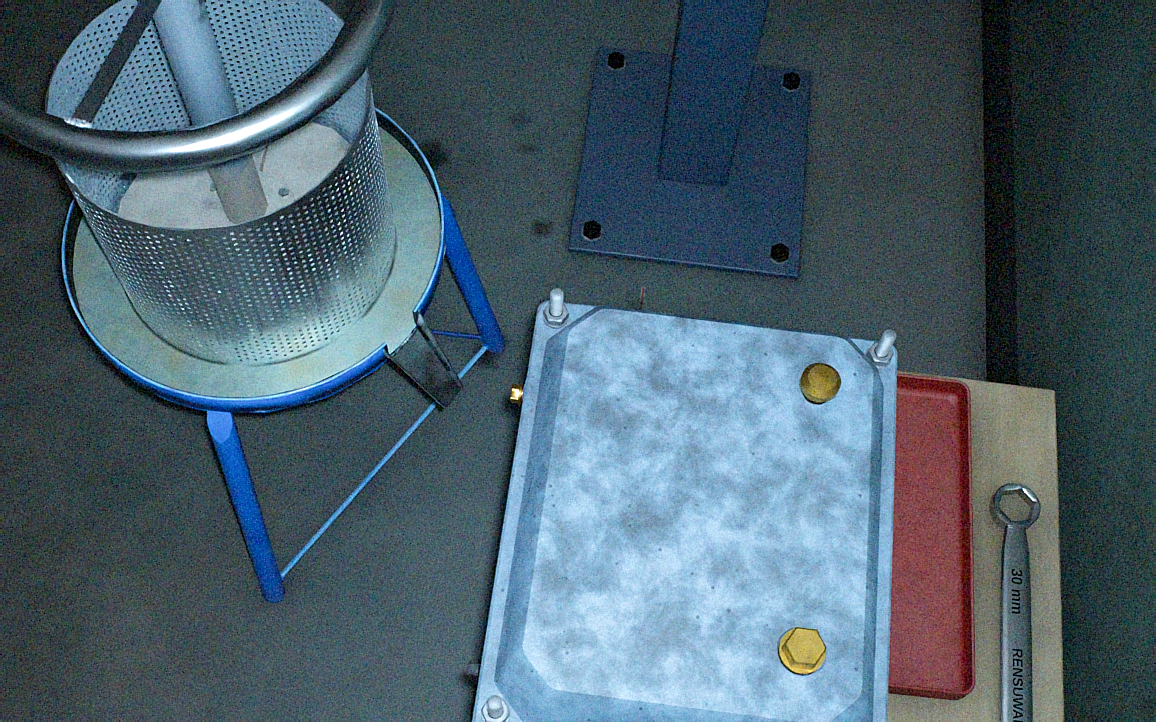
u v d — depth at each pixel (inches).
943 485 49.23
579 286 73.07
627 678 34.22
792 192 75.44
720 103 68.72
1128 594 48.67
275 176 53.13
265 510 67.14
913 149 77.48
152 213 53.04
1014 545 47.98
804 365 38.19
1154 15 53.14
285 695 63.18
